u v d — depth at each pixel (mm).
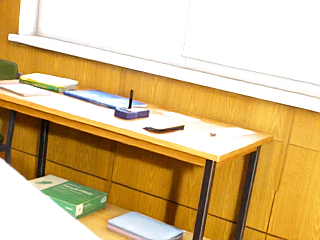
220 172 2602
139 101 2684
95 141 2899
